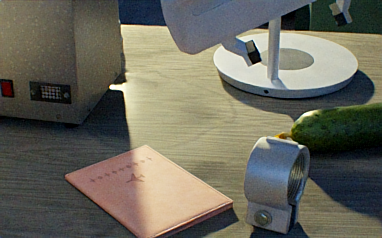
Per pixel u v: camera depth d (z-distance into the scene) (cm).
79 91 82.5
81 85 82.9
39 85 82.7
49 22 79.2
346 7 69.2
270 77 93.5
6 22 80.3
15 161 79.1
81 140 83.2
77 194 73.5
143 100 92.2
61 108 83.7
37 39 80.4
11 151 81.0
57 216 70.1
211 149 81.4
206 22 67.6
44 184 75.1
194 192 72.3
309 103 91.4
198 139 83.4
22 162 79.0
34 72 82.4
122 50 105.6
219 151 81.0
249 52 71.7
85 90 84.3
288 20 352.7
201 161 79.2
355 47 107.7
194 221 68.7
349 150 81.1
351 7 232.4
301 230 68.1
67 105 83.3
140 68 100.9
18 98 84.4
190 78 97.9
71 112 83.6
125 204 70.5
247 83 92.8
